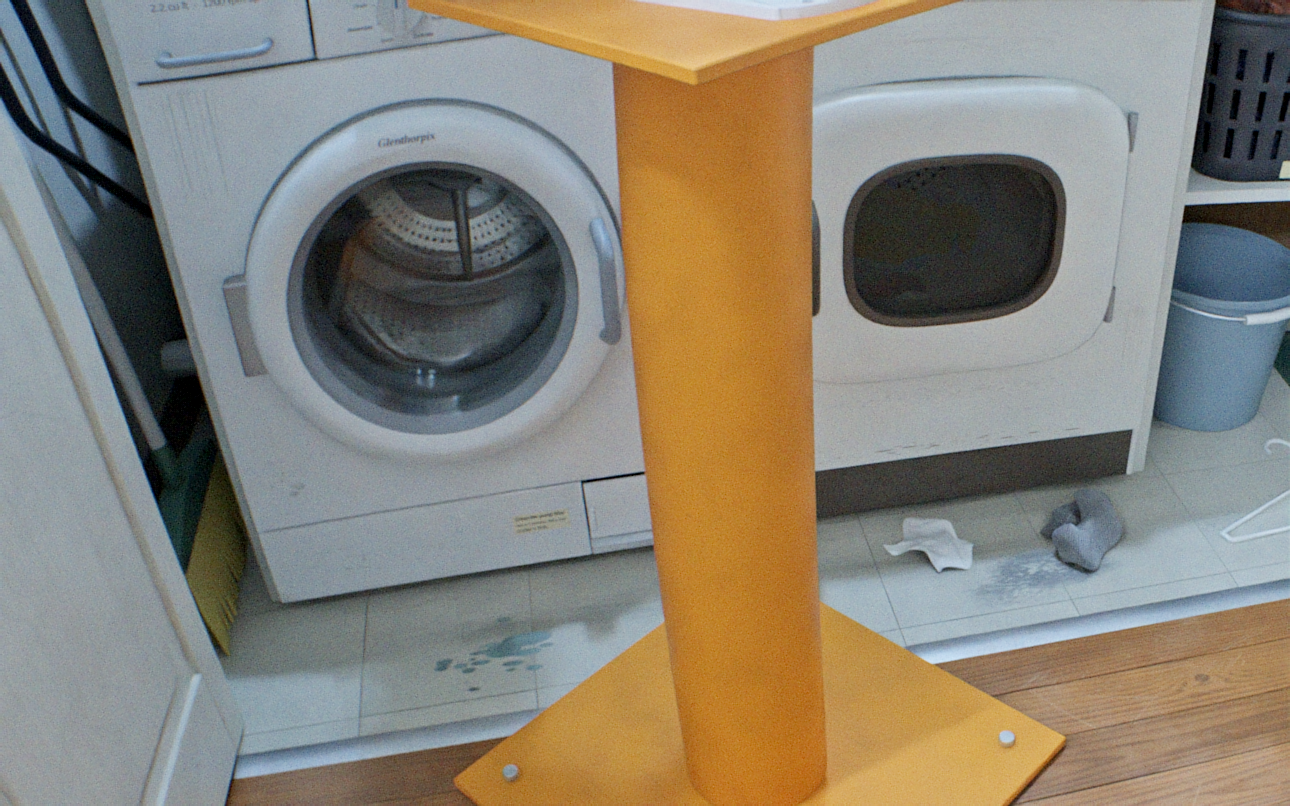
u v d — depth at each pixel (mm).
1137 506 1881
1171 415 2041
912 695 1521
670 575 1167
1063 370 1746
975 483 1818
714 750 1293
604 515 1613
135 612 1071
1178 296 1885
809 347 1086
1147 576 1760
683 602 1176
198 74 1074
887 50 1379
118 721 1010
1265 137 1696
